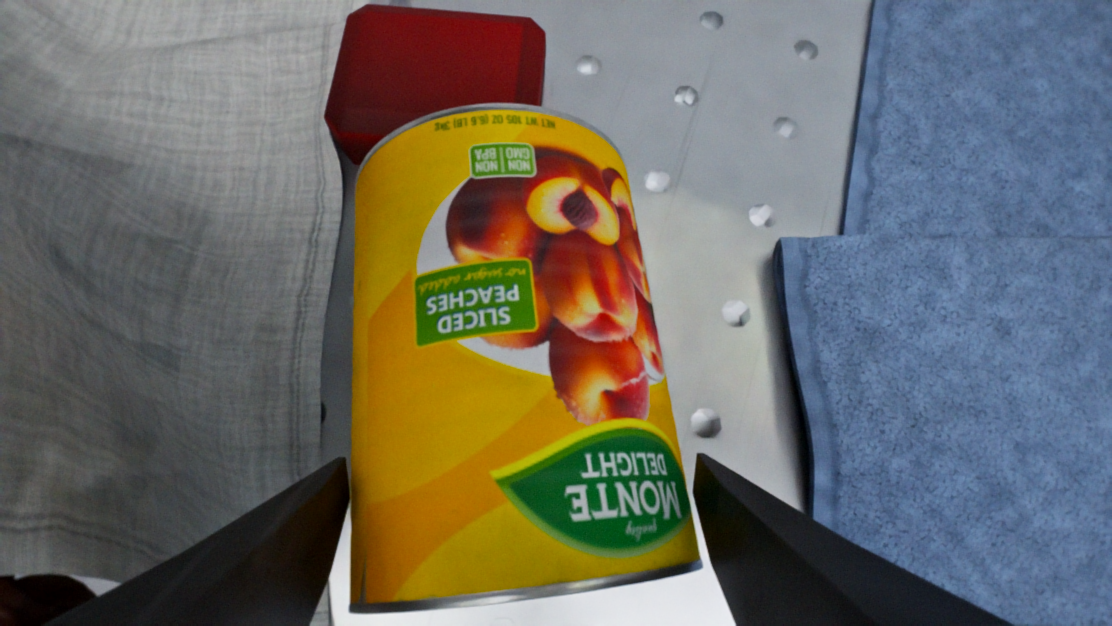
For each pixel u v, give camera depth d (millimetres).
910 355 237
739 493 104
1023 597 219
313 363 238
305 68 270
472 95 245
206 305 237
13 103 217
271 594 90
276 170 264
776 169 275
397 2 300
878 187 269
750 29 299
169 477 169
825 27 301
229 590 79
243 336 239
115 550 131
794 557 86
